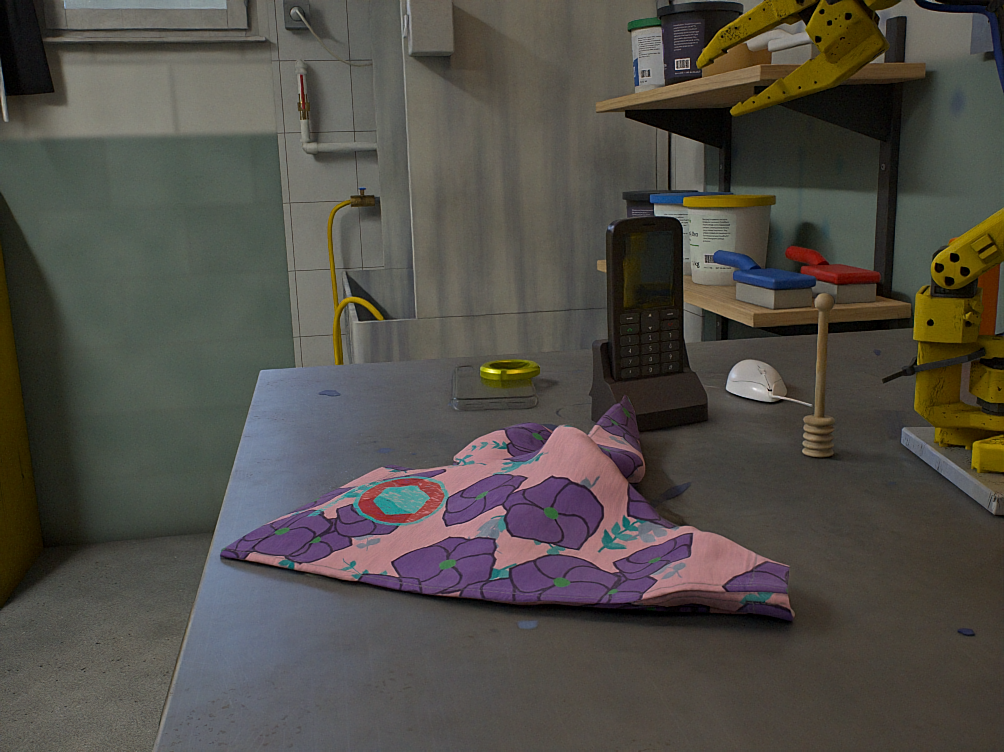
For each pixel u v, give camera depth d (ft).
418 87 6.145
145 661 7.462
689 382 2.528
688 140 6.239
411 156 6.224
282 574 1.651
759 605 1.395
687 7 4.783
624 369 2.473
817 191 4.706
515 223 6.438
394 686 1.287
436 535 1.713
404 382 3.075
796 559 1.652
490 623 1.454
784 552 1.682
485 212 6.386
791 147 4.933
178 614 8.235
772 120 5.118
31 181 9.078
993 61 3.431
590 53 6.301
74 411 9.575
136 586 8.815
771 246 5.229
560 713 1.213
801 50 3.744
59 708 6.840
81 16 8.932
